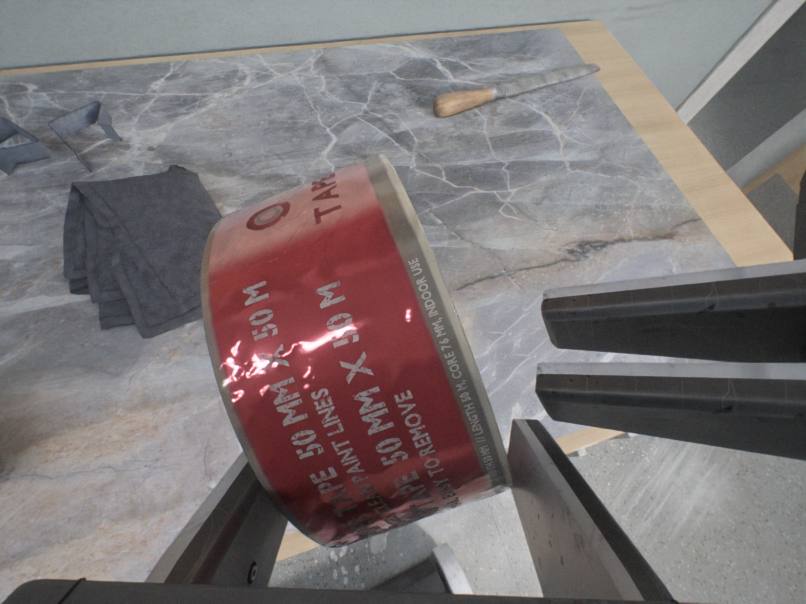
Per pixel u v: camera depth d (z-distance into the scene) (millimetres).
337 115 505
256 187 442
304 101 510
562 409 86
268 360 72
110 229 368
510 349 389
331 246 76
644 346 92
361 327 71
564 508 71
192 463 316
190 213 383
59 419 320
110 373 340
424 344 69
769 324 72
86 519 293
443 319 69
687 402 67
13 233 387
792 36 2505
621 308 83
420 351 70
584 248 454
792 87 2252
